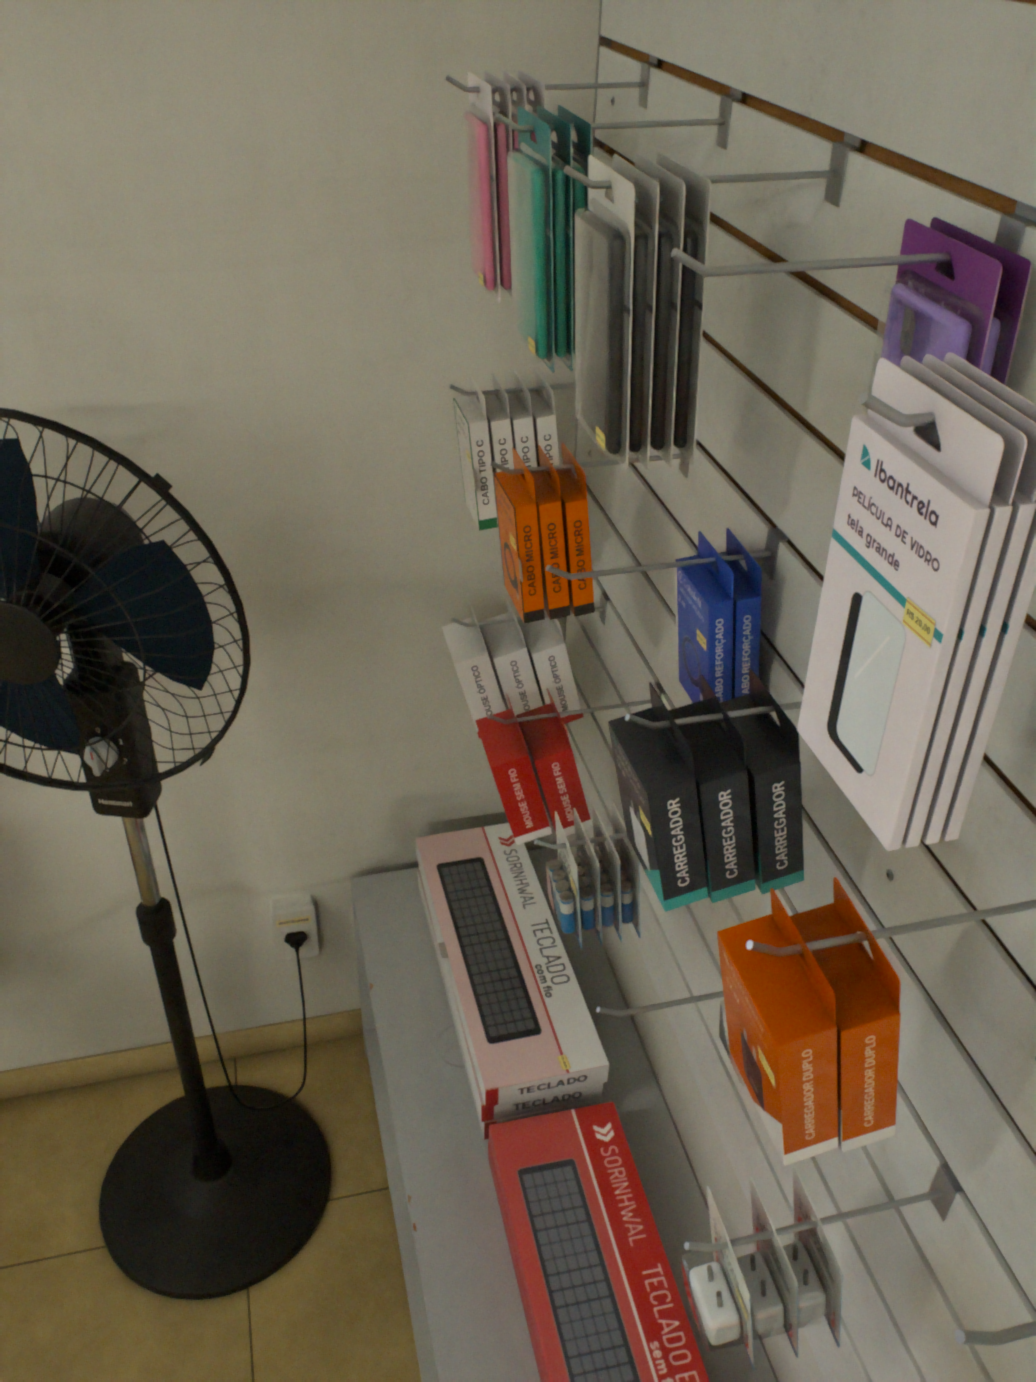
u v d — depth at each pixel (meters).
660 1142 1.473
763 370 0.946
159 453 1.418
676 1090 1.474
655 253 0.750
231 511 1.484
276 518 1.504
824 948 0.618
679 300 0.772
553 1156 1.375
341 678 1.673
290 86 1.222
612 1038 1.604
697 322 0.792
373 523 1.541
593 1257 1.276
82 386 1.350
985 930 0.740
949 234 0.652
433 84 1.253
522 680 1.450
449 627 1.476
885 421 0.474
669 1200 1.409
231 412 1.409
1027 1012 0.702
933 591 0.448
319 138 1.258
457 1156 1.452
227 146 1.241
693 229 0.771
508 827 1.794
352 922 1.966
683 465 1.139
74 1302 1.724
